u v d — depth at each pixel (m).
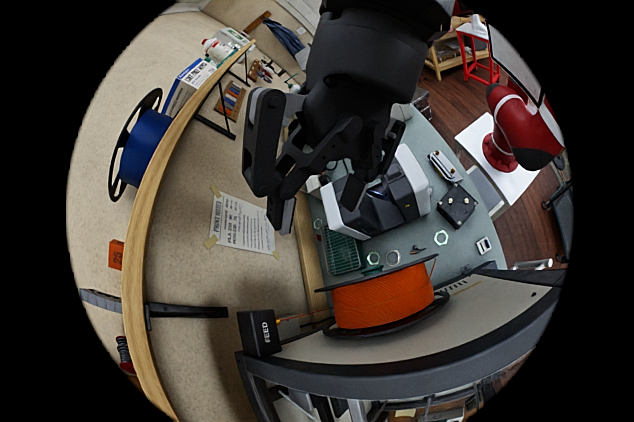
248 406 0.182
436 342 0.089
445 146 0.464
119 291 0.124
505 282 0.110
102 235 0.123
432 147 0.493
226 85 0.603
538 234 0.530
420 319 0.135
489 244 0.310
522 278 0.080
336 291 0.218
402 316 0.157
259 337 0.155
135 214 0.084
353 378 0.079
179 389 0.108
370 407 0.255
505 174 0.407
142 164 0.143
